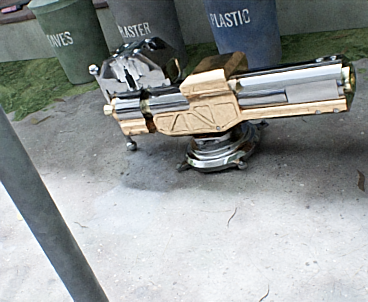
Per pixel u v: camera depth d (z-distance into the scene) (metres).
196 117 2.038
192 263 1.662
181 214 1.905
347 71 1.688
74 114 3.073
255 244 1.650
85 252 1.883
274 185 1.886
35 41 4.292
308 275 1.475
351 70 1.736
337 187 1.770
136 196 2.102
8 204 2.368
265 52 2.704
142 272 1.697
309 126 2.164
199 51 3.361
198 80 1.892
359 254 1.485
